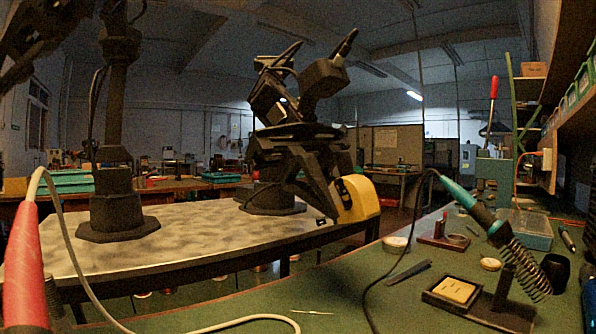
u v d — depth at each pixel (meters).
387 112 9.403
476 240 0.453
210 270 0.385
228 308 0.268
